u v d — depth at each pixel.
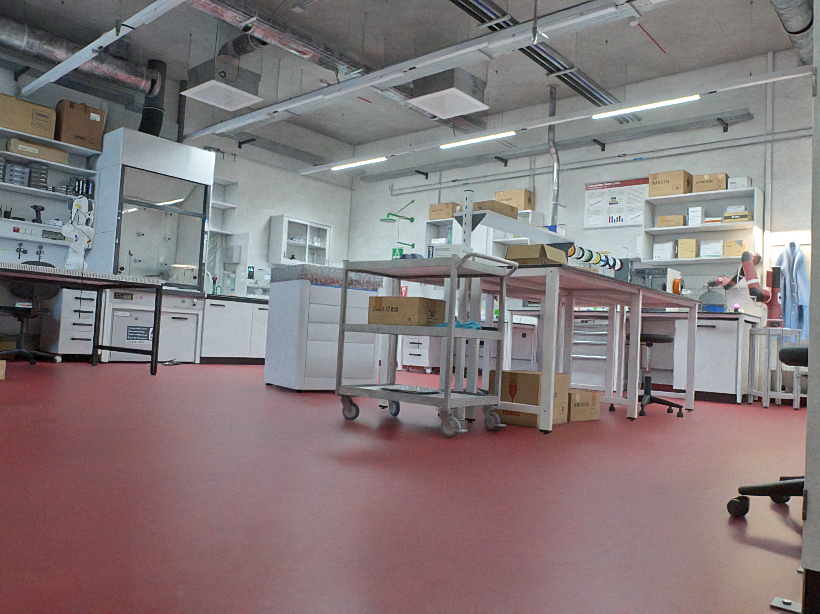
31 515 1.448
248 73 7.102
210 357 8.141
